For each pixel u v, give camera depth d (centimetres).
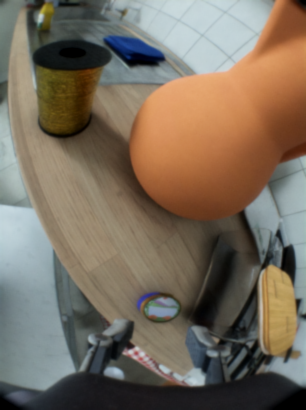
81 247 14.6
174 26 34.8
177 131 9.2
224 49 30.6
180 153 9.5
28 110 14.8
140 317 14.9
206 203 10.9
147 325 14.8
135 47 29.2
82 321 75.1
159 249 18.6
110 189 17.9
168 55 39.9
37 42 17.1
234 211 12.0
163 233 19.5
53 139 16.0
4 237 23.2
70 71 8.5
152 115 10.4
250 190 10.0
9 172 78.5
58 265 81.4
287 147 7.7
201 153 9.0
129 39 29.8
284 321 7.2
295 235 40.1
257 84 5.9
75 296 79.7
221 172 9.1
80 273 13.8
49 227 13.6
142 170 12.7
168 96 9.6
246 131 7.6
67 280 70.4
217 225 24.6
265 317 7.4
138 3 32.3
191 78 9.5
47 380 12.3
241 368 18.6
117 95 22.6
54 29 21.4
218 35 27.9
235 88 7.2
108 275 15.0
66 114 13.3
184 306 17.8
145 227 18.6
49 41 19.5
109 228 16.6
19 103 14.2
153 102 10.6
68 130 16.0
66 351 20.4
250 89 6.4
